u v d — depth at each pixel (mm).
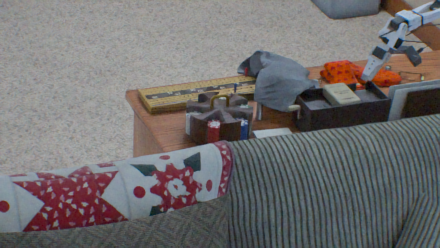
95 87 4537
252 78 3045
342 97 2813
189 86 2987
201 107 2772
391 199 2489
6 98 4426
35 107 4376
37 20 5047
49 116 4322
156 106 2888
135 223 2218
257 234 2450
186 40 4945
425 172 2518
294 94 2836
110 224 2209
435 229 2460
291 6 5310
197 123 2730
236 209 2446
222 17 5168
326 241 2457
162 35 4977
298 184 2440
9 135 4188
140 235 2201
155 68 4704
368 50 4945
